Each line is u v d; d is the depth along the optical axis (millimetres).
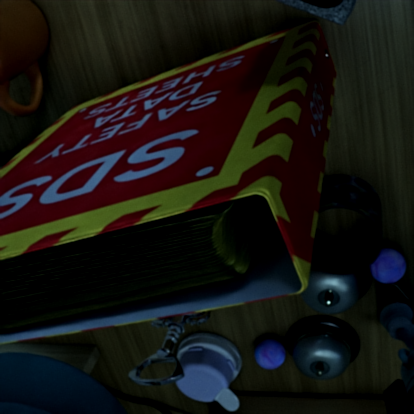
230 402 668
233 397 663
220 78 417
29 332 308
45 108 591
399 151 521
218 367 662
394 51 477
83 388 79
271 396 716
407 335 526
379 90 498
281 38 460
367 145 526
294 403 698
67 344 773
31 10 520
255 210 298
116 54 541
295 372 695
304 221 261
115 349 753
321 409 681
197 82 437
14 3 508
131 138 368
